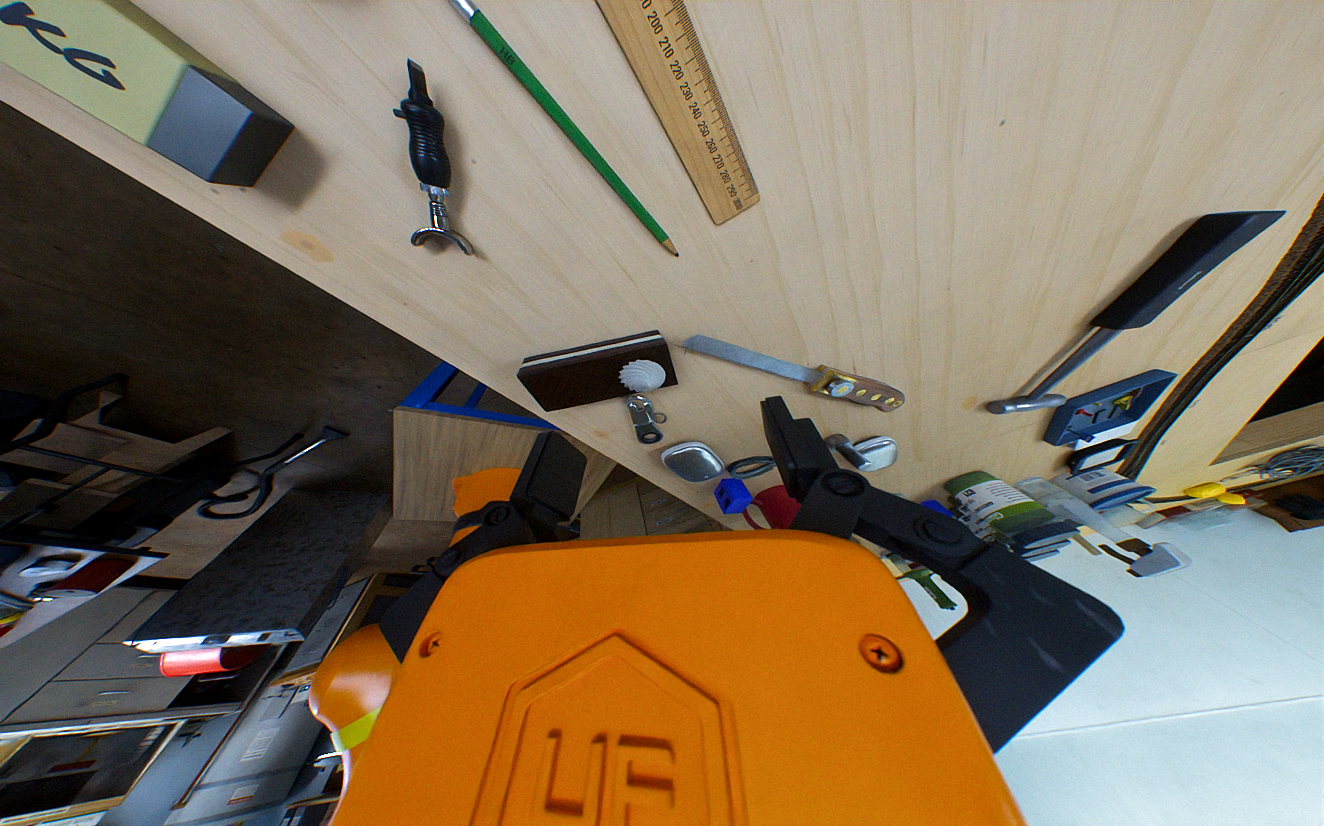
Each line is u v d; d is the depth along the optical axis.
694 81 0.162
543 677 0.054
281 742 2.171
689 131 0.176
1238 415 0.604
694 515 1.658
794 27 0.156
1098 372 0.422
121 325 1.022
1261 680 0.930
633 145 0.179
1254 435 0.829
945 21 0.162
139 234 0.866
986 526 0.626
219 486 1.515
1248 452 0.813
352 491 1.826
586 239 0.211
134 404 1.230
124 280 0.936
